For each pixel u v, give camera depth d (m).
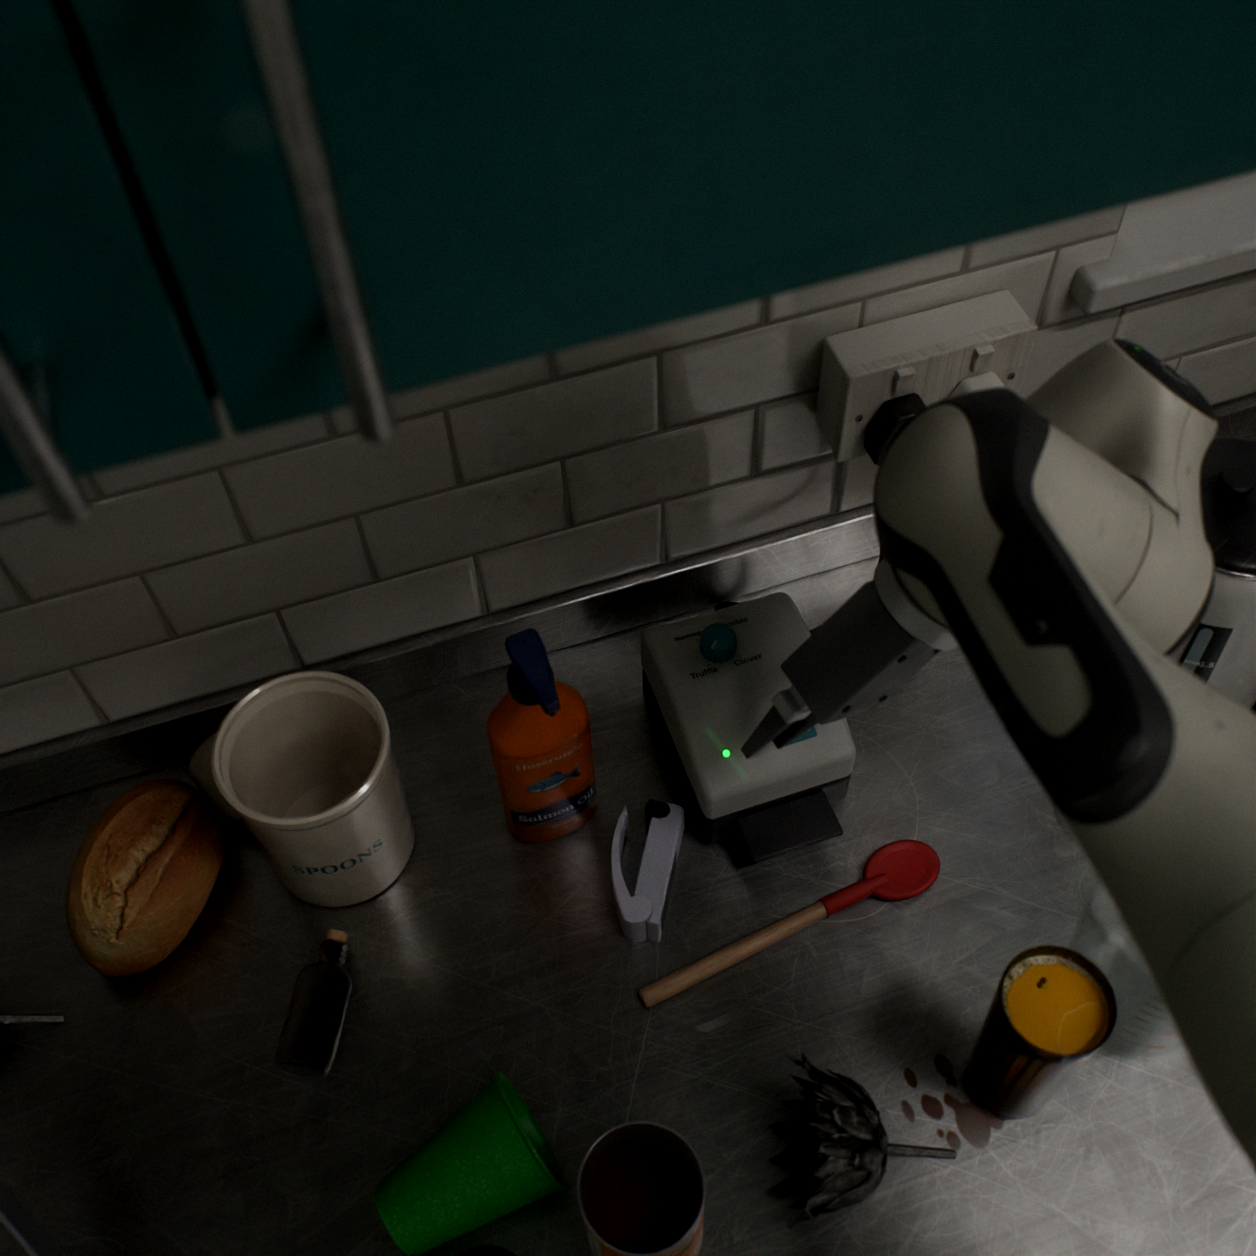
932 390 0.970
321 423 0.877
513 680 0.895
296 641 1.039
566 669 1.132
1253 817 0.484
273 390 0.441
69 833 1.060
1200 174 0.501
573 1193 0.894
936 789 1.055
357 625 1.047
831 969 0.975
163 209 0.378
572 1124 0.919
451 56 0.370
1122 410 0.700
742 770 0.975
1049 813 1.040
